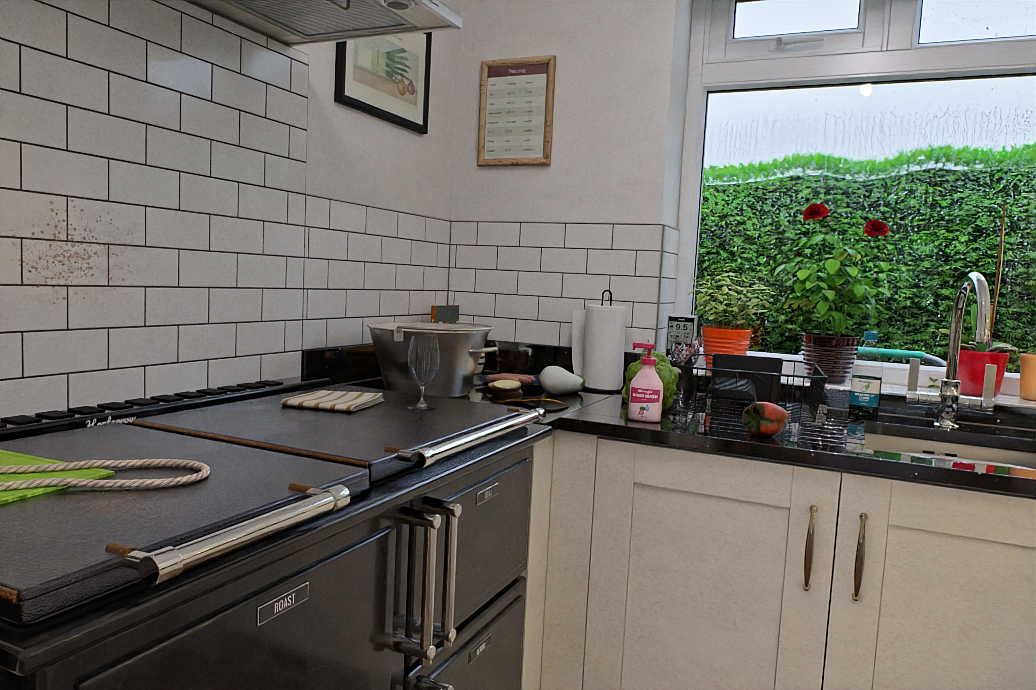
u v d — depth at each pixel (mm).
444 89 2361
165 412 1356
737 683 1560
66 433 1131
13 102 1170
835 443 1517
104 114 1312
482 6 2362
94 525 748
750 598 1538
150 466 971
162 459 975
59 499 823
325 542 937
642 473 1611
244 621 807
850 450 1455
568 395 1977
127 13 1335
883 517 1417
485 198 2398
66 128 1252
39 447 1041
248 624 813
